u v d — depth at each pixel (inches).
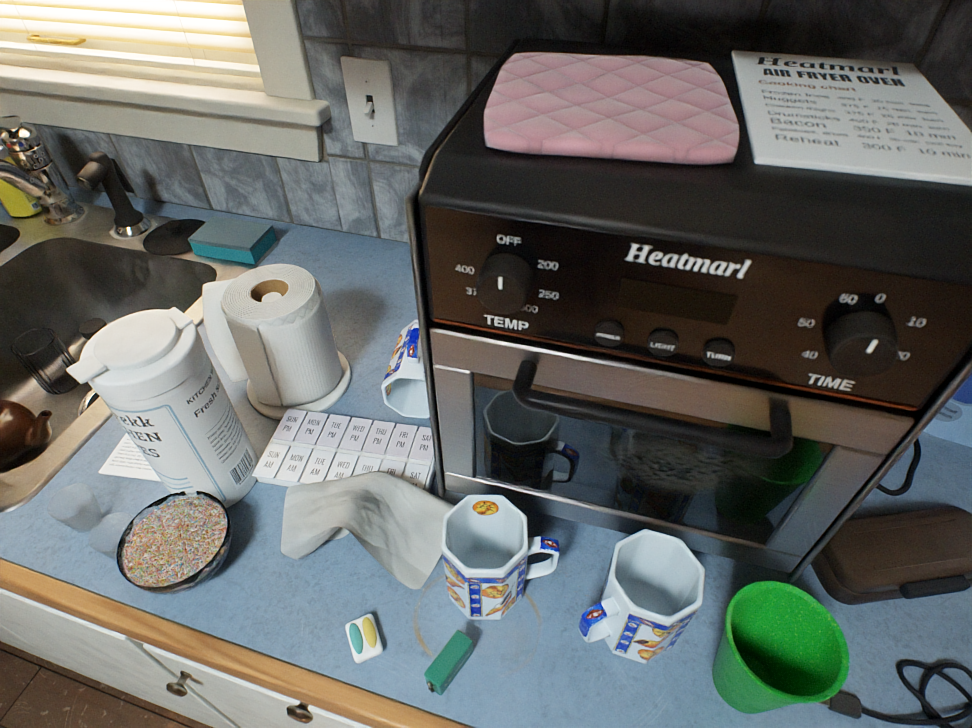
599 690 19.04
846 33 23.18
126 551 21.09
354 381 28.94
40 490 24.55
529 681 19.25
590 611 17.76
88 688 51.75
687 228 12.43
